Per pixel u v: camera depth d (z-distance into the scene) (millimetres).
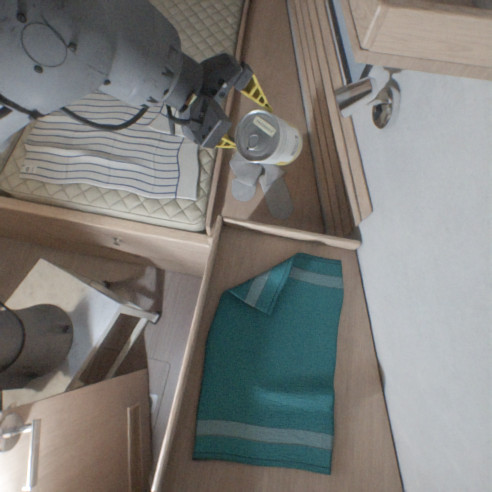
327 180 861
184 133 409
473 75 311
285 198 967
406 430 527
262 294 652
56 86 246
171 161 999
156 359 1486
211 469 557
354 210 681
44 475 656
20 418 602
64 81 245
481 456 363
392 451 566
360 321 644
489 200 329
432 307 436
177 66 317
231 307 650
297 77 1142
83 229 1098
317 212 954
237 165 1009
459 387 392
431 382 449
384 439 572
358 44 313
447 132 386
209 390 596
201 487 548
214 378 603
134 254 1342
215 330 634
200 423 577
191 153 1008
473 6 330
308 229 935
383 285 580
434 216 420
